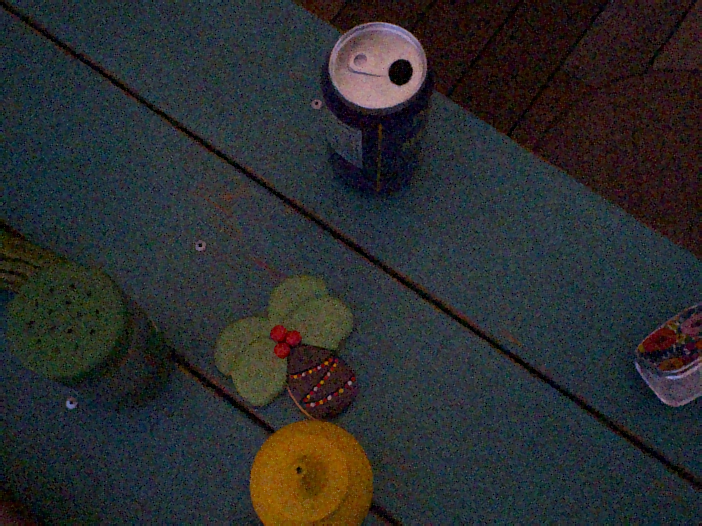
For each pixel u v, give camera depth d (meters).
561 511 0.528
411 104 0.483
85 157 0.605
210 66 0.624
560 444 0.540
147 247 0.584
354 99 0.481
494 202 0.589
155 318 0.569
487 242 0.580
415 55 0.488
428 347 0.560
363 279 0.574
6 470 0.542
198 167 0.601
